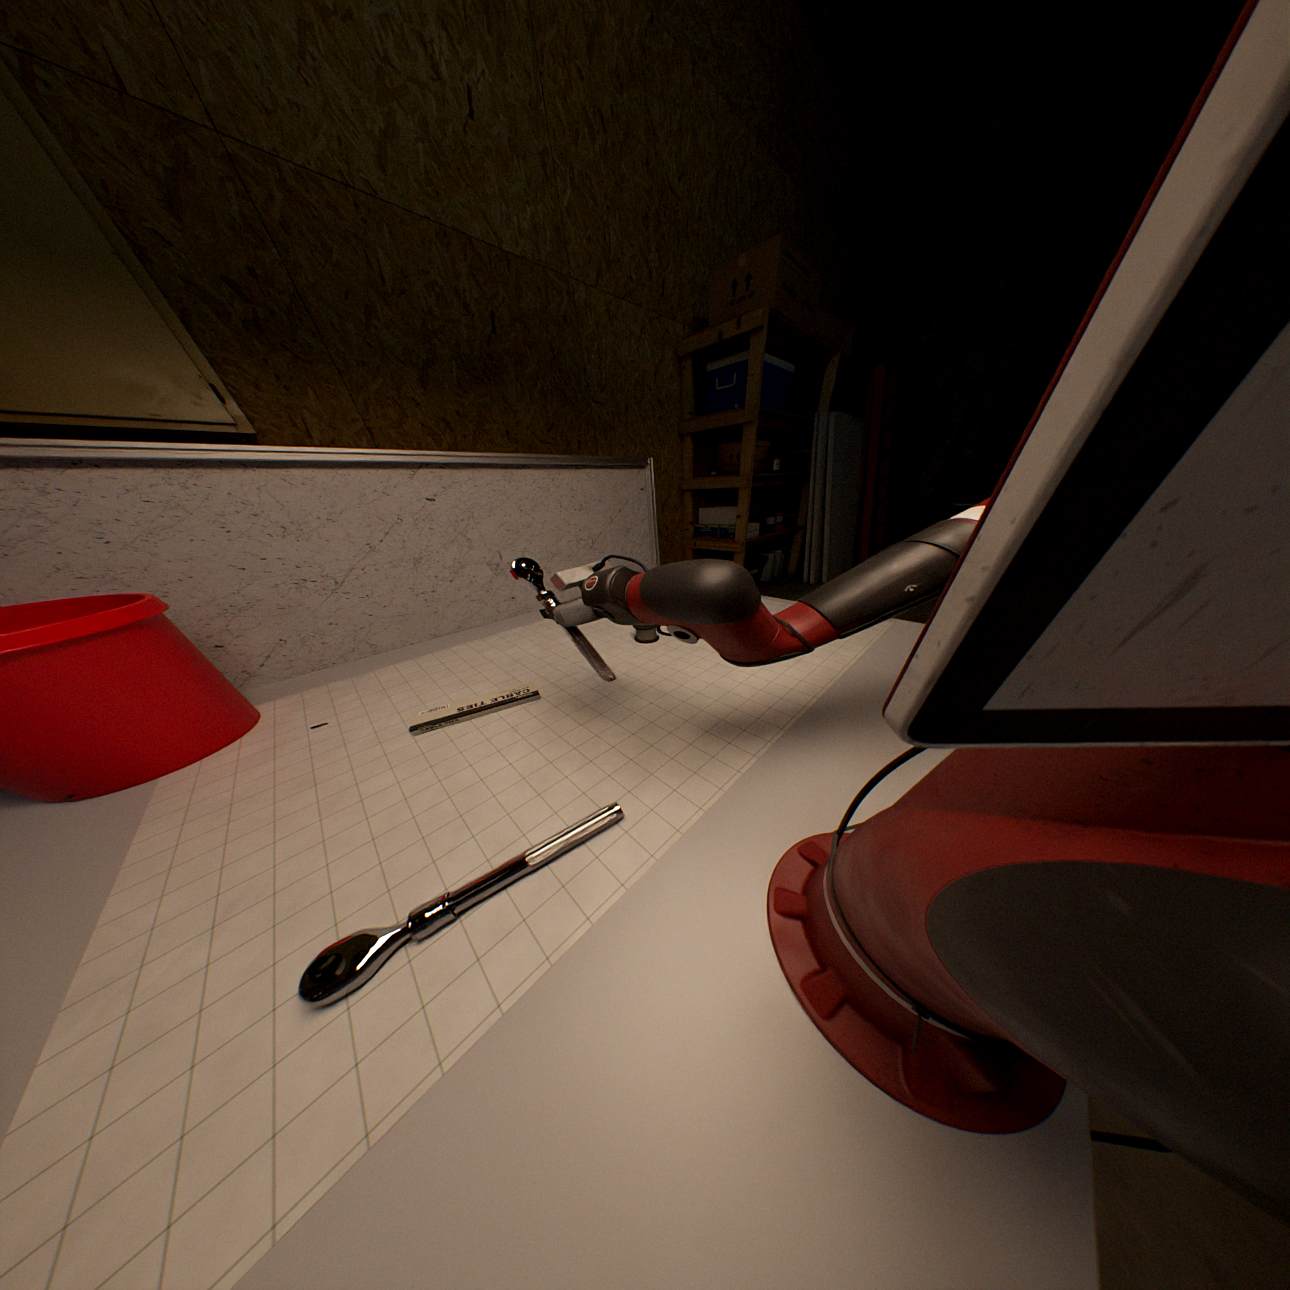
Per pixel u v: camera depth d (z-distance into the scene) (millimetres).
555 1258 182
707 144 1906
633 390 2187
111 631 465
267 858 398
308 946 316
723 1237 185
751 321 1932
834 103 2386
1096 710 75
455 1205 197
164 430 1008
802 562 4307
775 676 720
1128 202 3558
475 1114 226
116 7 830
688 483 2745
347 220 1181
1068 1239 180
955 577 63
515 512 1030
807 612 387
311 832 427
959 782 165
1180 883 94
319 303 1209
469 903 330
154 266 983
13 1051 263
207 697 568
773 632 367
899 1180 198
